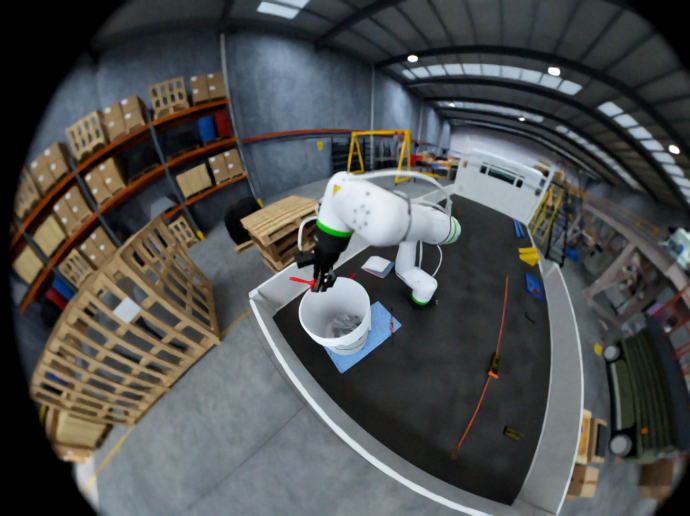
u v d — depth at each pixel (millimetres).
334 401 568
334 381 640
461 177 2864
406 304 997
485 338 799
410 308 975
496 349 731
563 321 664
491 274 1227
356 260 1300
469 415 493
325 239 339
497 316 909
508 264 1348
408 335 840
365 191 235
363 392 611
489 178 2454
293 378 446
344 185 260
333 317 884
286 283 897
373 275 1180
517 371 610
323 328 801
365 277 1162
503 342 763
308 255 372
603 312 1494
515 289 1093
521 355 677
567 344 526
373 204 218
